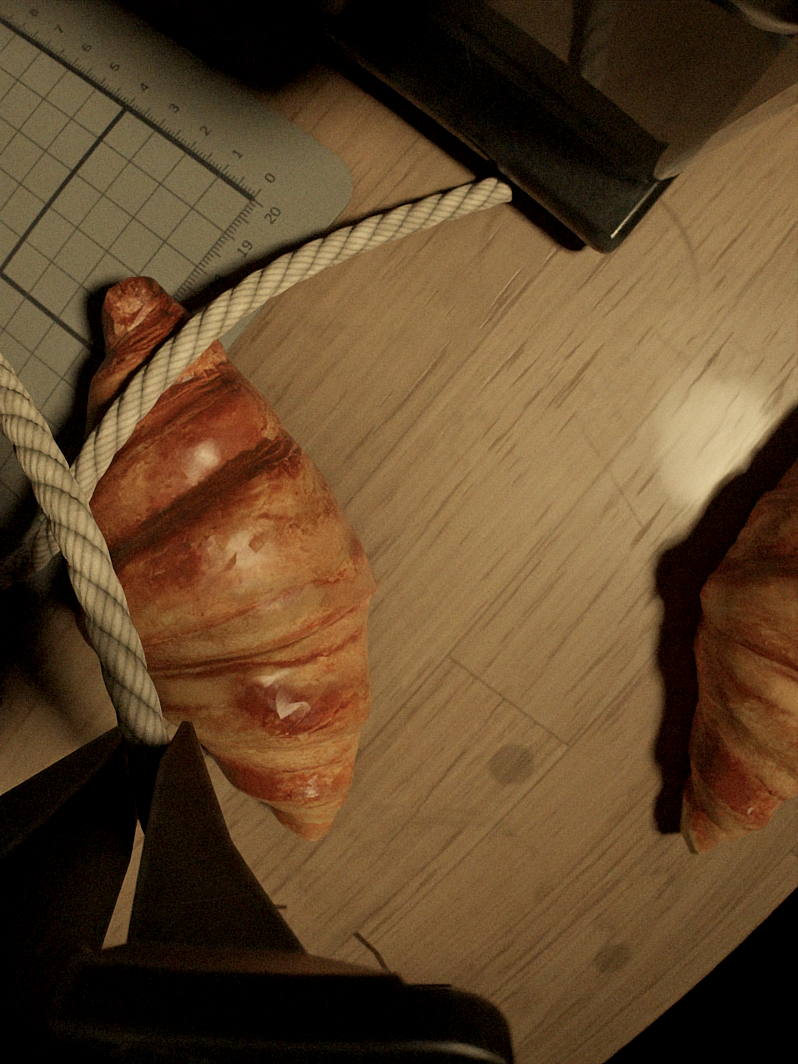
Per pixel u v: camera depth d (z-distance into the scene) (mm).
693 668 207
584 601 203
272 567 158
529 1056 230
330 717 176
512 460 196
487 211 186
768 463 199
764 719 179
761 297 192
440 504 198
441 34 163
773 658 175
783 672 175
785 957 1280
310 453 194
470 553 200
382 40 163
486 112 167
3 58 171
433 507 198
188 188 180
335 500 173
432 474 196
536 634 204
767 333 193
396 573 200
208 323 158
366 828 212
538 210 186
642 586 203
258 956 60
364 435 194
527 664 205
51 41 171
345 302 189
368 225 172
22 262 181
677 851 217
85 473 158
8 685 202
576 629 204
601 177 170
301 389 192
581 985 225
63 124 175
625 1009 228
